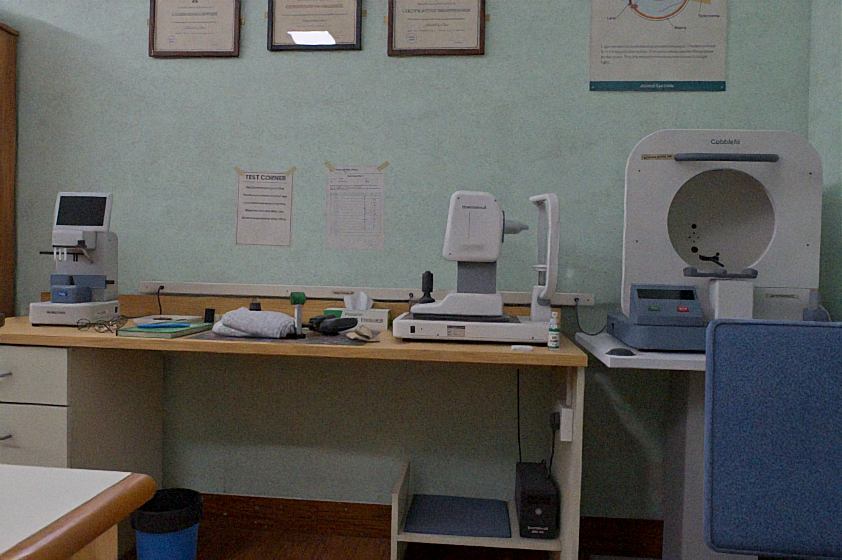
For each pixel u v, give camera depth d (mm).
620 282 2168
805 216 1765
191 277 2306
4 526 549
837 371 1133
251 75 2267
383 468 2259
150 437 2220
